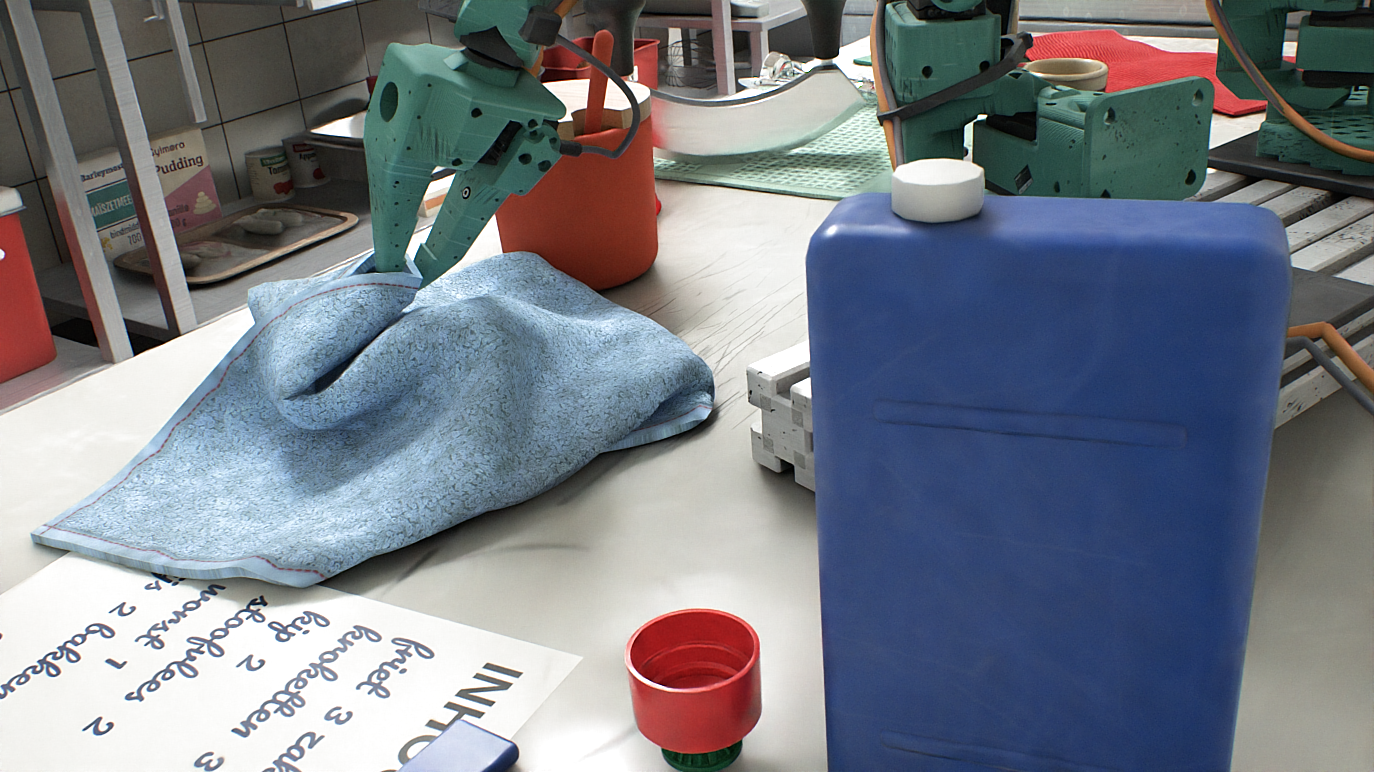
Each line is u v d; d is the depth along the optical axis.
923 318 0.248
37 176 2.860
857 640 0.287
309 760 0.355
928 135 0.483
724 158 0.842
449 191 0.527
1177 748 0.270
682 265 0.690
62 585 0.448
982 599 0.271
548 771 0.345
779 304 0.629
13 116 2.792
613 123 0.629
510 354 0.491
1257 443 0.238
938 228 0.247
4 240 2.286
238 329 0.659
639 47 3.829
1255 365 0.231
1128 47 1.026
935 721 0.290
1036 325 0.241
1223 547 0.247
